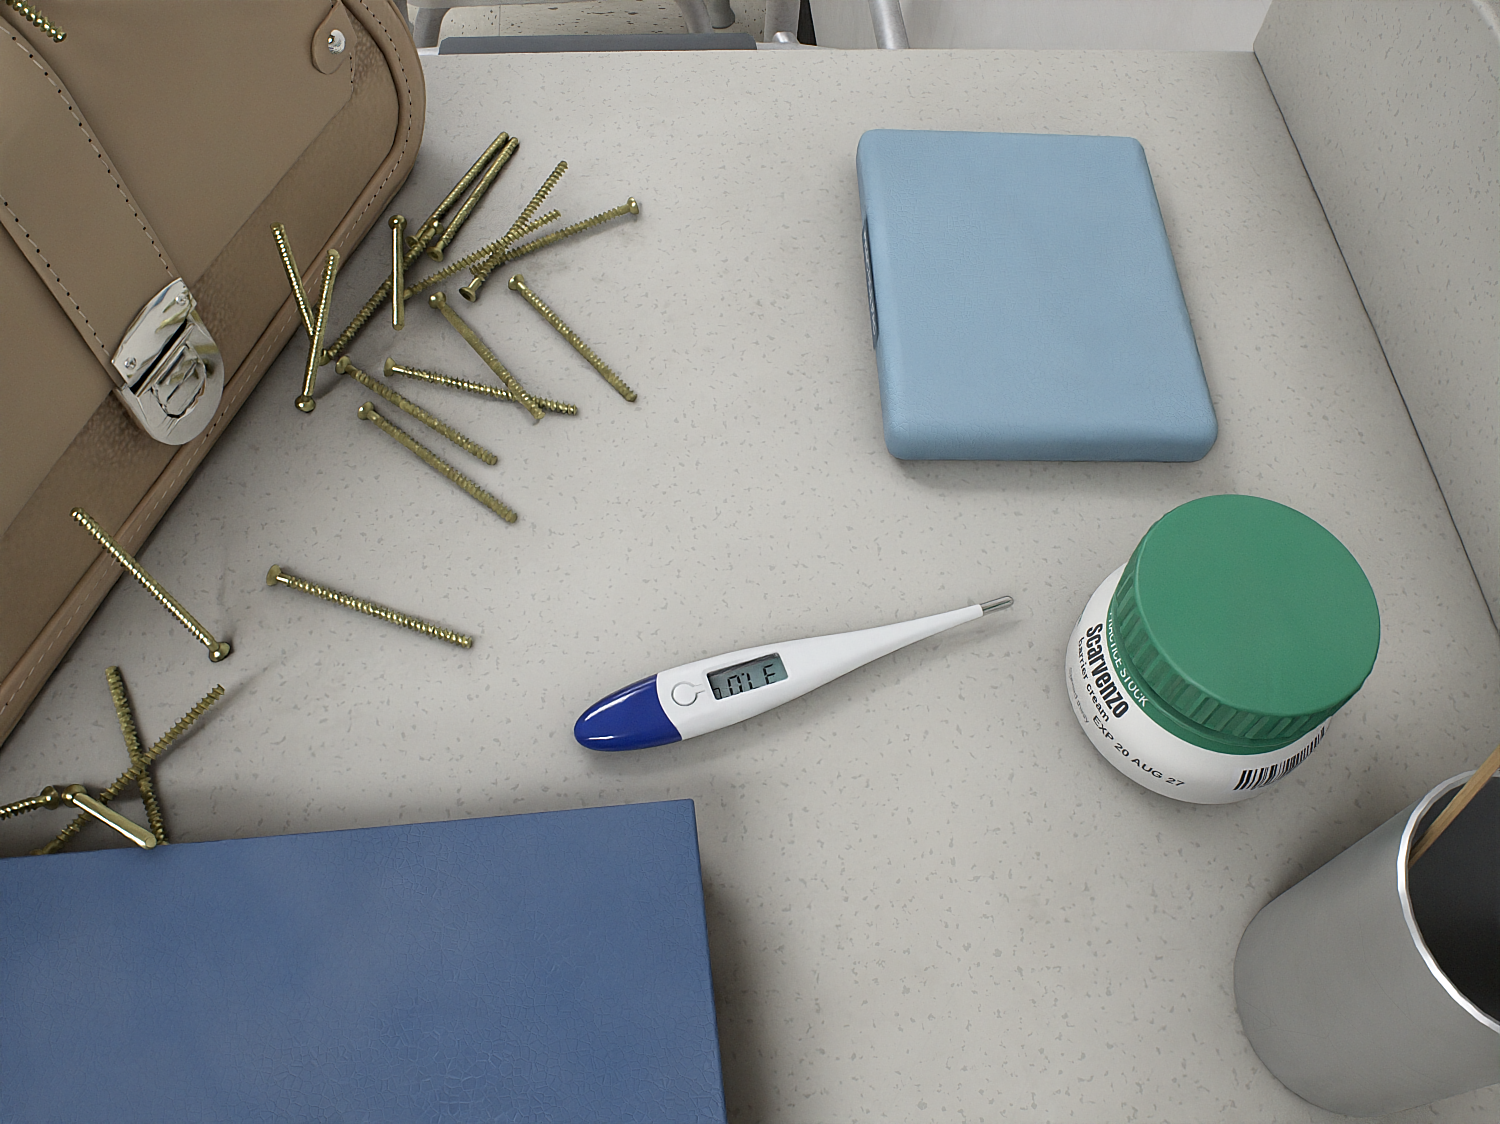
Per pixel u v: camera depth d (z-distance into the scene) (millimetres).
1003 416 375
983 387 380
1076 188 425
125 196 305
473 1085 258
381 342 399
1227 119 474
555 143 447
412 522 367
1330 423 404
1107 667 326
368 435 381
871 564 368
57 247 290
